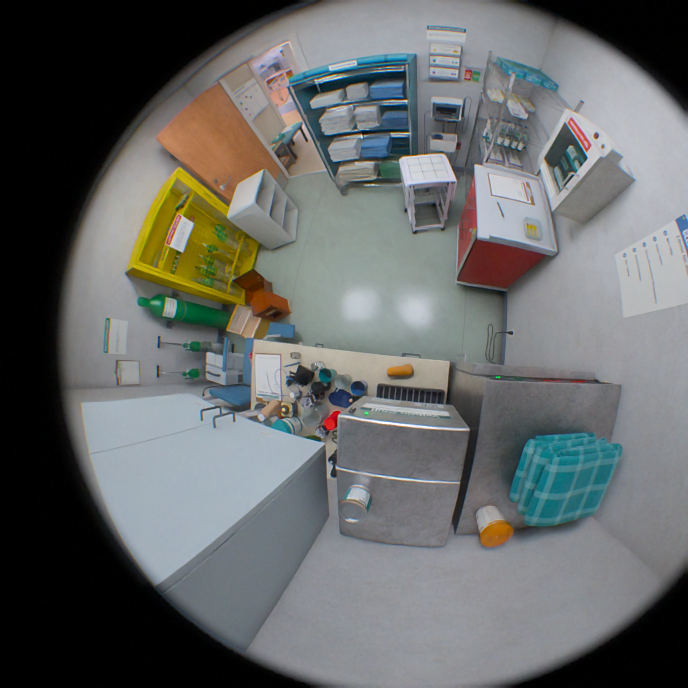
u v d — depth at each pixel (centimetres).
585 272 81.9
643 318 46.2
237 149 110.7
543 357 122.9
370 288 208.6
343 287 209.6
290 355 105.1
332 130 121.8
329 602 21.0
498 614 17.7
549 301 119.1
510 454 54.7
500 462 54.6
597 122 35.7
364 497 45.0
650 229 35.6
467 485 54.7
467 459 60.8
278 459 43.0
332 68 50.6
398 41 41.9
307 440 59.1
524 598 21.0
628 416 48.6
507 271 150.8
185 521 10.5
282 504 32.4
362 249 211.9
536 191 109.9
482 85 82.9
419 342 203.8
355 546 45.5
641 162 25.5
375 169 187.4
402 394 109.9
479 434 55.5
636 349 49.7
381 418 52.5
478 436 55.5
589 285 79.5
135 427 18.7
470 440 61.7
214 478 25.0
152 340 98.9
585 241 78.6
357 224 214.3
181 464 22.1
